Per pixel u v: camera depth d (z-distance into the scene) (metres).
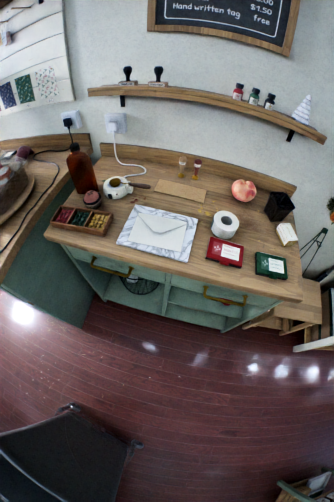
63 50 0.377
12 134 0.772
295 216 0.847
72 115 0.638
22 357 1.084
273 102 0.418
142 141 0.748
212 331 1.283
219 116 0.575
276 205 0.604
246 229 0.647
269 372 1.128
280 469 0.683
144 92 0.467
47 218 0.693
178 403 1.035
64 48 0.369
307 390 1.026
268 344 1.233
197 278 0.570
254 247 0.612
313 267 1.129
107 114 0.632
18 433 0.367
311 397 0.990
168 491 0.659
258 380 1.103
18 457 0.247
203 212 0.674
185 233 0.610
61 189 0.728
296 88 0.379
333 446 0.678
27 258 0.627
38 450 0.348
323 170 0.587
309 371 1.103
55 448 0.420
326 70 0.265
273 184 0.727
